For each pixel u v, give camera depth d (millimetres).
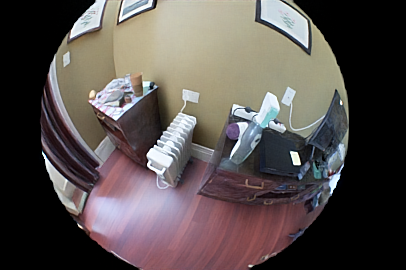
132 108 560
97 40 377
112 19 346
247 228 541
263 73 453
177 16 378
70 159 330
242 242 397
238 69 504
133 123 625
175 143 610
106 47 537
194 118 766
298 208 460
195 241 474
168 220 639
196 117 839
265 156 324
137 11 337
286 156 319
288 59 317
